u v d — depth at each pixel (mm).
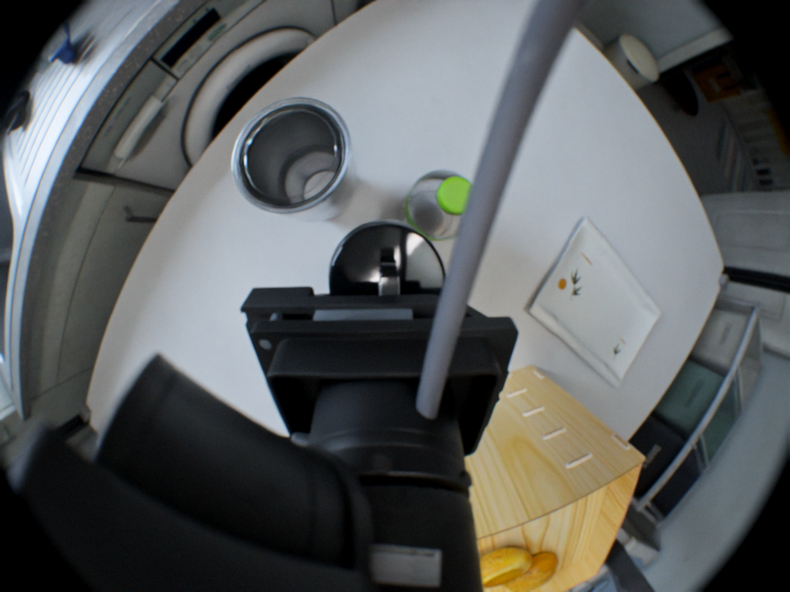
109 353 423
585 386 474
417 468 75
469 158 409
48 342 355
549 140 408
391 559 52
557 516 240
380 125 397
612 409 488
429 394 89
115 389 434
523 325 449
